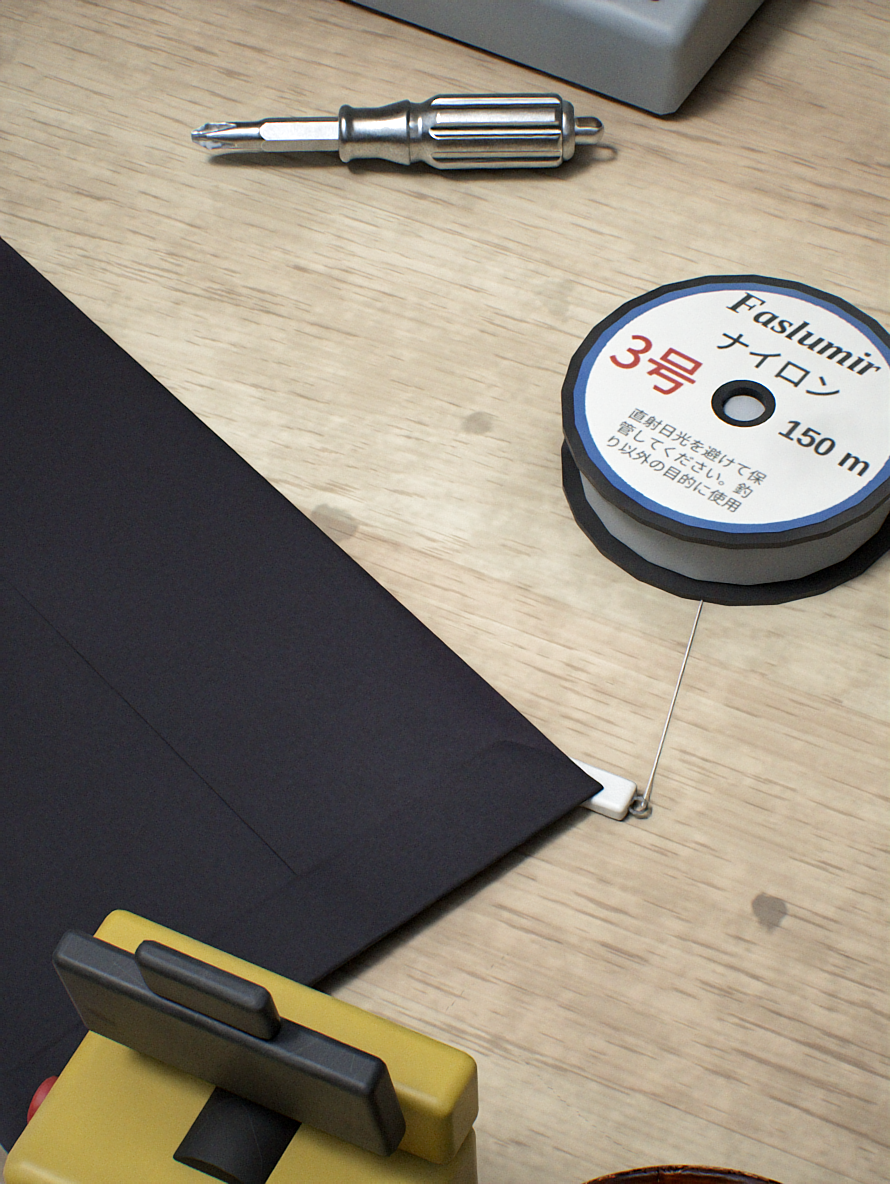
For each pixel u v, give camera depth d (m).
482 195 0.827
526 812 0.699
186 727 0.716
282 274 0.811
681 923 0.688
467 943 0.686
